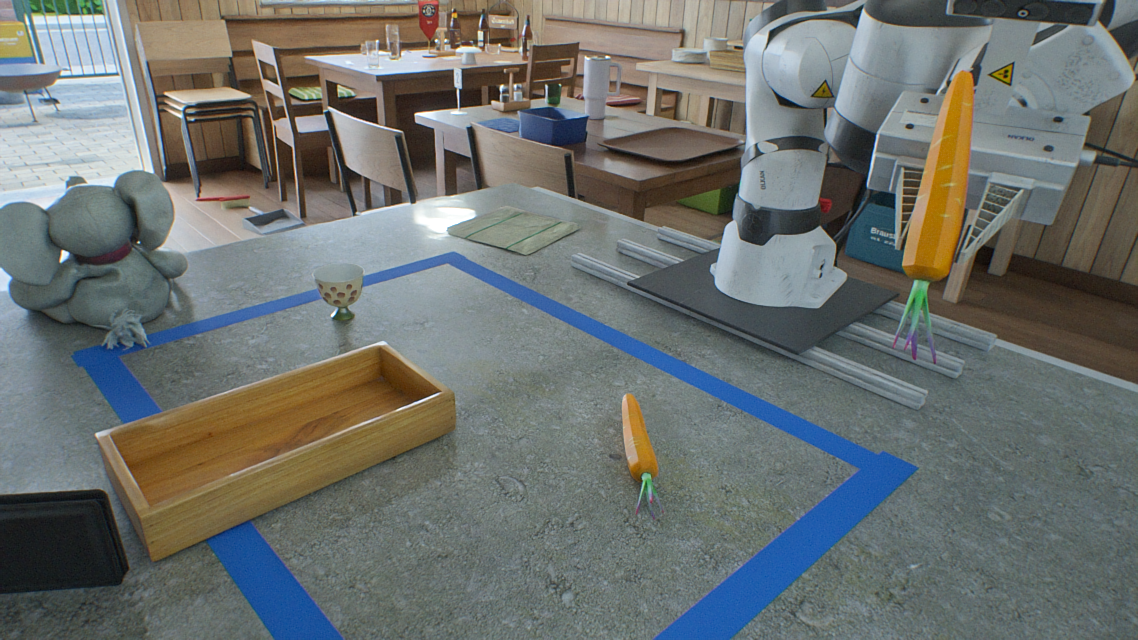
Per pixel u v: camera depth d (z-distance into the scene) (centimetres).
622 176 212.1
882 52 65.5
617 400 86.7
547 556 63.7
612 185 223.2
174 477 70.2
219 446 74.7
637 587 60.8
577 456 76.6
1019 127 53.1
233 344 96.4
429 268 121.9
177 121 451.7
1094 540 67.6
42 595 58.5
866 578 62.5
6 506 55.0
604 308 109.7
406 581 60.7
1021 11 49.6
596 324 104.7
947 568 63.8
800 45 87.5
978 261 367.3
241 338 98.0
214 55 437.3
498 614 57.9
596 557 63.7
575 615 58.0
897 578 62.6
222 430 76.6
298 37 478.1
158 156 451.6
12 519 55.3
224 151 476.3
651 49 479.6
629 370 93.1
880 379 88.8
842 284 113.8
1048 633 57.9
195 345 95.9
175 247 356.0
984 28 61.5
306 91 467.3
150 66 419.7
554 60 453.1
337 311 103.8
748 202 103.5
